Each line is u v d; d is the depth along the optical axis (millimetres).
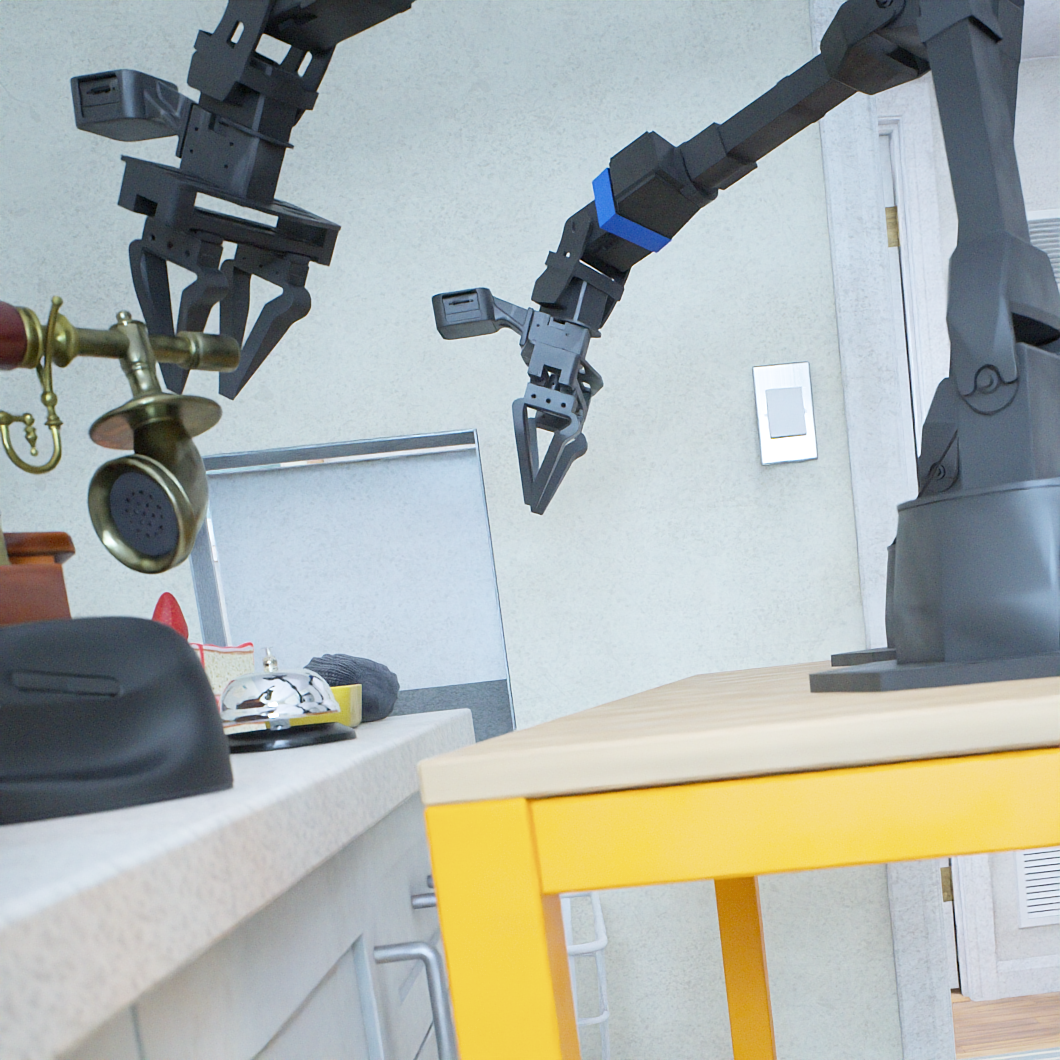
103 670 560
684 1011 2071
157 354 770
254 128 879
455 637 2072
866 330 1922
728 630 1986
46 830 492
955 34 697
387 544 2044
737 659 1994
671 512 1954
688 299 1911
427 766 552
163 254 878
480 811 554
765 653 1995
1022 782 539
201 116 888
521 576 1954
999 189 706
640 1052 2076
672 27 1854
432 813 555
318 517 2031
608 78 1859
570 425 1249
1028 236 737
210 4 1811
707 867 553
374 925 868
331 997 763
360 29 873
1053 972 3960
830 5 1850
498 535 1943
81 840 442
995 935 3944
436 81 1845
